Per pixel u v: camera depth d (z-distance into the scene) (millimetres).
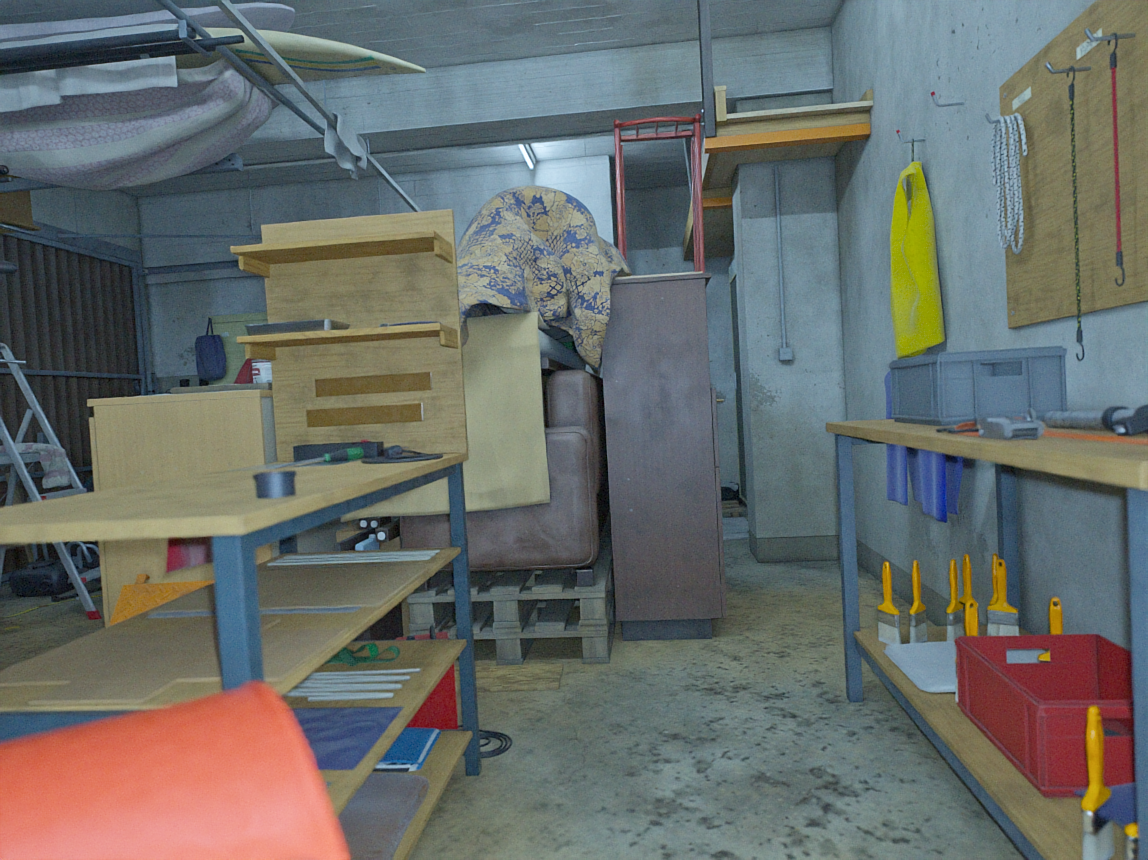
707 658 2747
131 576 2628
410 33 3883
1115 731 1481
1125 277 1666
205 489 1278
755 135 3516
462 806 1816
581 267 2826
